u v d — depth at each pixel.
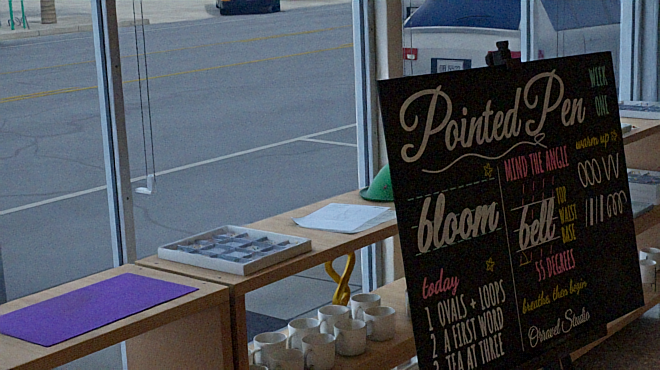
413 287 1.903
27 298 2.706
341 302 3.602
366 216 3.360
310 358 3.155
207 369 2.796
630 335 4.857
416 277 1.911
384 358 3.301
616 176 2.424
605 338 4.547
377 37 3.979
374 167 4.071
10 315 2.576
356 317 3.463
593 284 2.329
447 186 1.989
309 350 3.133
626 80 5.836
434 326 1.938
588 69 2.367
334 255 3.055
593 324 2.319
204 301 2.674
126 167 3.143
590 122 2.360
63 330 2.459
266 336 3.252
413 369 4.293
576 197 2.301
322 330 3.410
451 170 2.000
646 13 5.746
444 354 1.954
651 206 4.809
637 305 2.458
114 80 3.074
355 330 3.245
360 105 4.042
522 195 2.159
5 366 2.268
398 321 3.547
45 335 2.432
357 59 4.008
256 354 3.198
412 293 1.900
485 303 2.050
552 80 2.262
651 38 5.756
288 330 3.507
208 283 2.766
